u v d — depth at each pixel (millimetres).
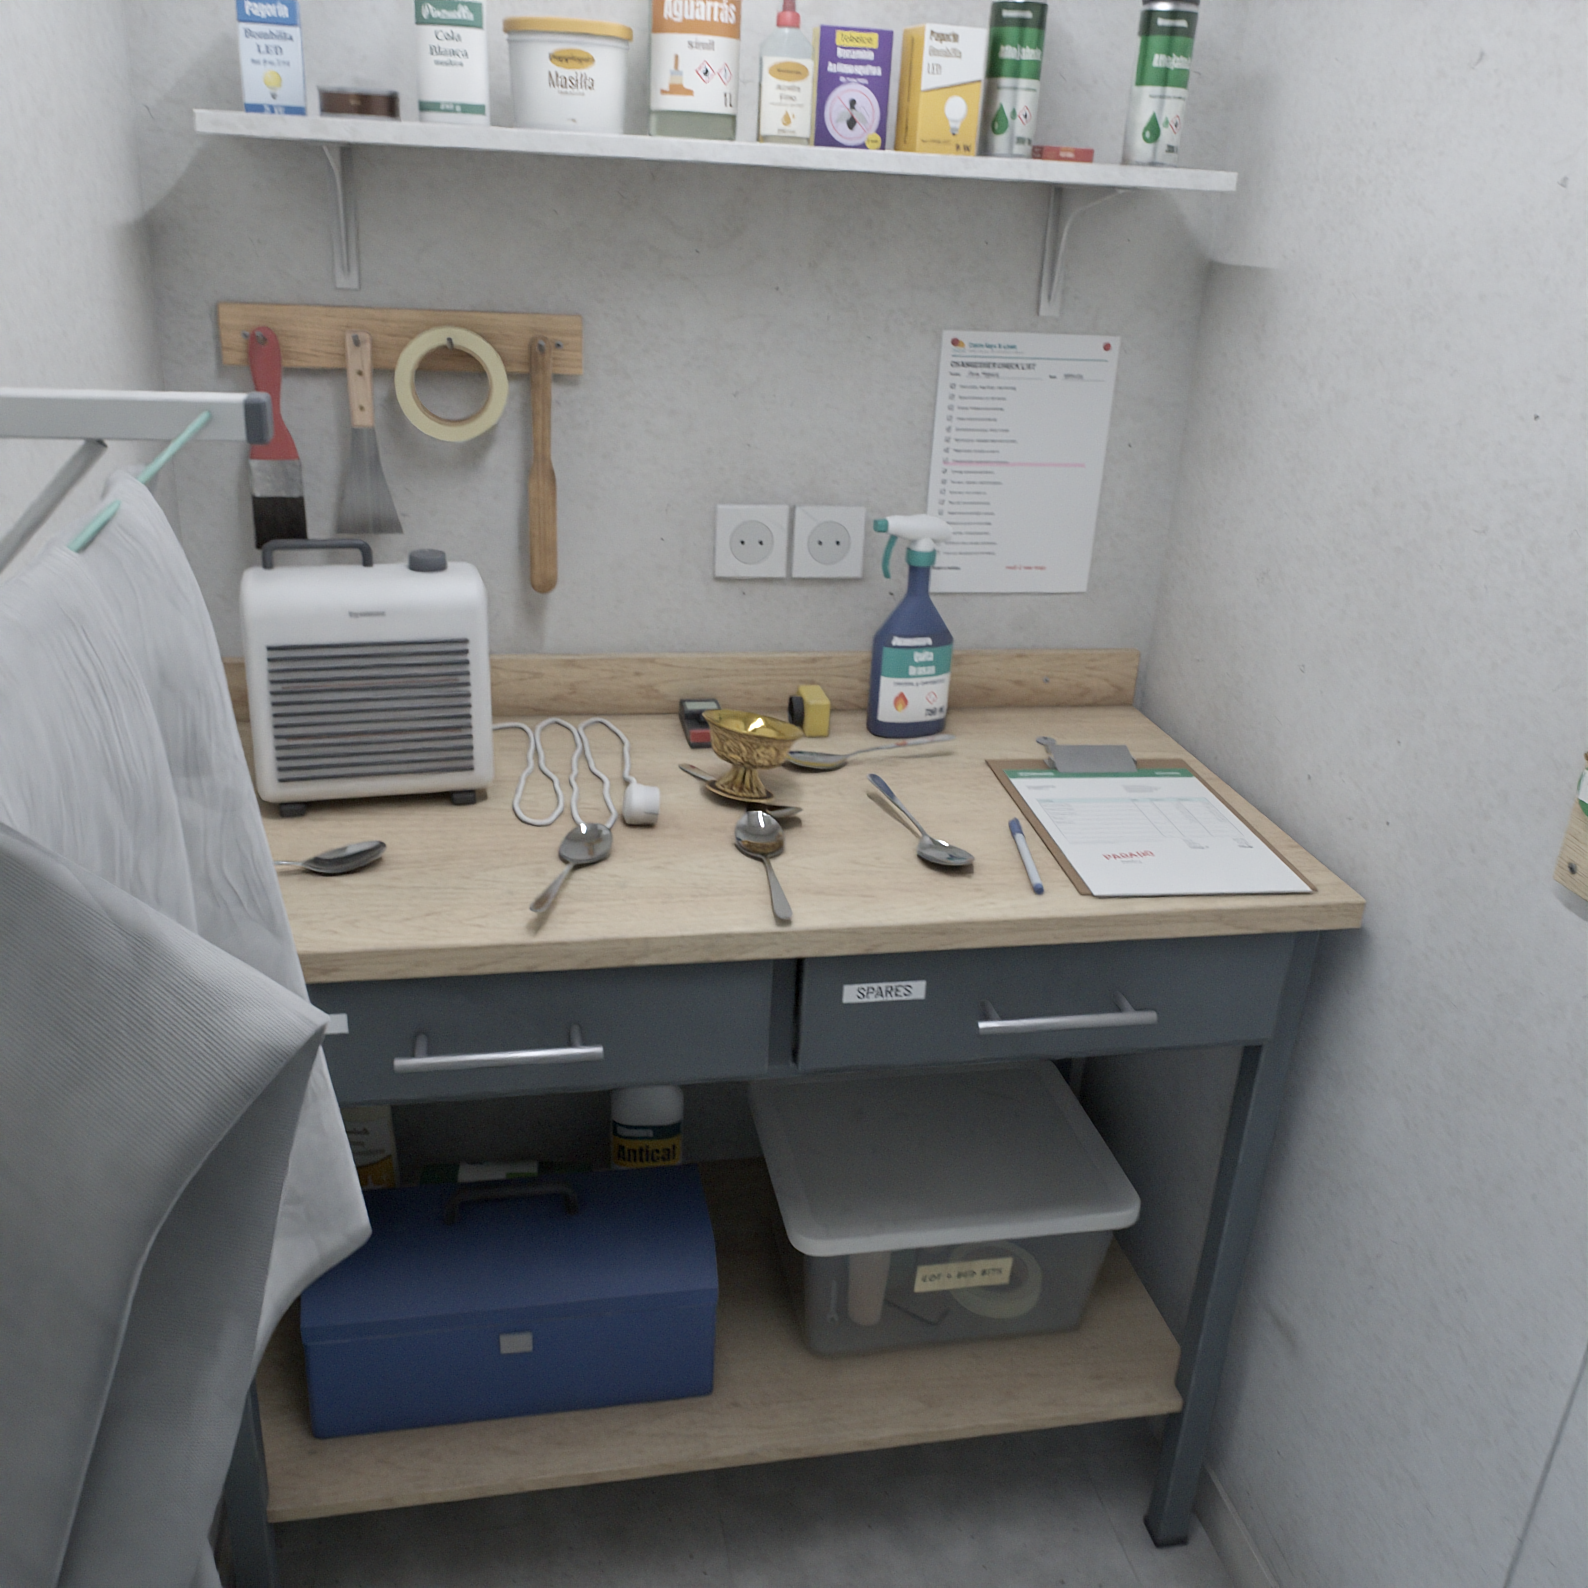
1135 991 1350
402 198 1456
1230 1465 1676
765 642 1717
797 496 1655
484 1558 1642
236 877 607
